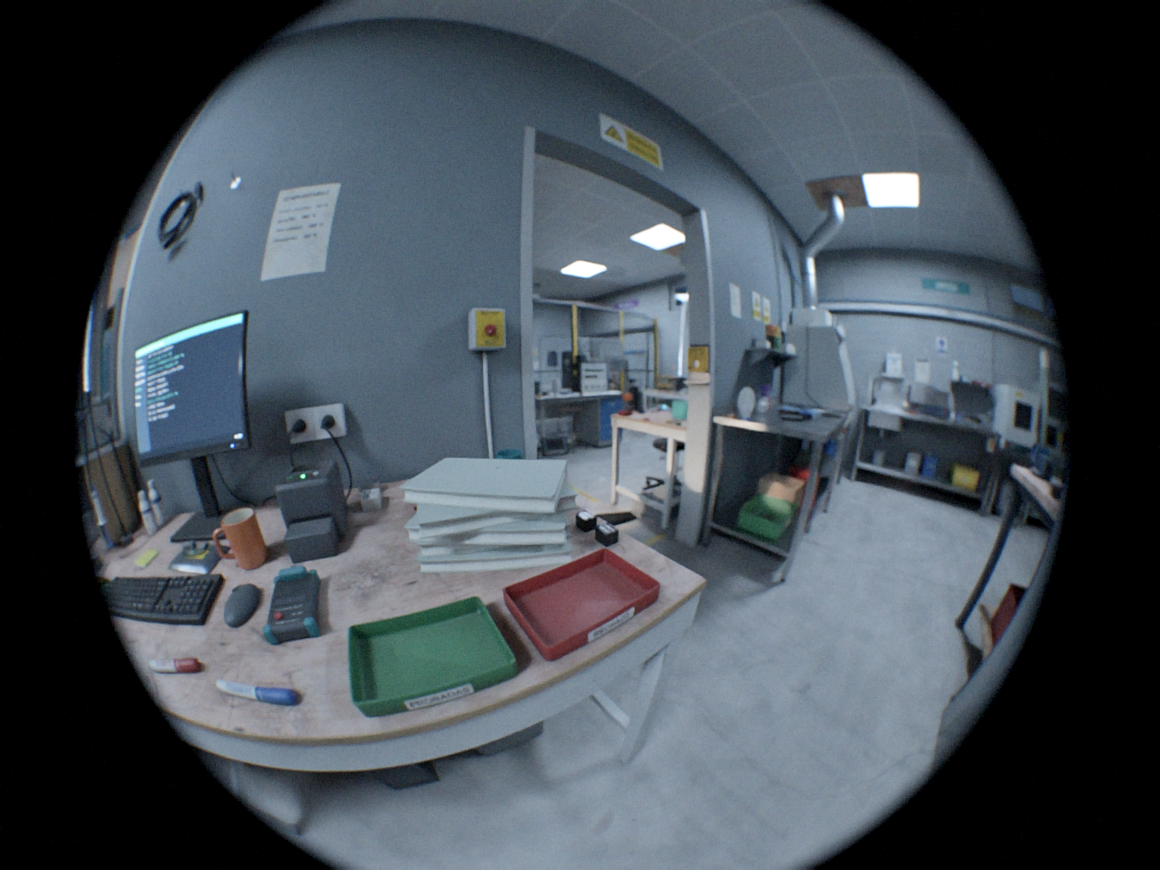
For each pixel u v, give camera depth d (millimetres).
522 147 765
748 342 1810
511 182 786
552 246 3795
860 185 1133
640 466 3503
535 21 431
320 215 492
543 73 681
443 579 381
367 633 242
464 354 837
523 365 947
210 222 243
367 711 145
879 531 1480
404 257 675
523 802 393
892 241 1652
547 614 322
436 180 655
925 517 1388
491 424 923
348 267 591
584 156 963
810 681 658
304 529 370
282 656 167
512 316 898
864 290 2332
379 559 407
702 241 1411
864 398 2634
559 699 254
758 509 1813
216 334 311
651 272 4908
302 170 395
